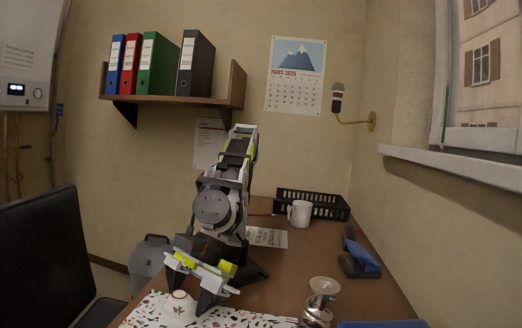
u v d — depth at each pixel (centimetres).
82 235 69.7
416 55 75.3
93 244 158.7
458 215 39.9
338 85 99.4
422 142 79.2
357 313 47.5
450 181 44.1
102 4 134.0
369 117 104.1
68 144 150.2
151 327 37.5
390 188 76.3
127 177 147.5
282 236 86.1
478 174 31.0
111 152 146.6
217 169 52.0
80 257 67.2
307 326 40.1
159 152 142.7
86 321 61.7
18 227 43.4
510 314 22.1
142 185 146.9
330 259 72.2
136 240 153.1
